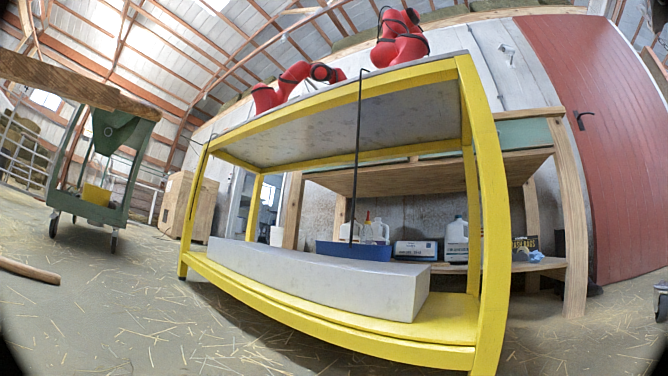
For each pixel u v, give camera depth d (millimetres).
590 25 631
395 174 1021
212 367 263
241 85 4732
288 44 4067
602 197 556
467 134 598
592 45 641
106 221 655
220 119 3847
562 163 517
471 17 1534
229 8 2962
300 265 507
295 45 4094
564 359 174
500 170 270
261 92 1027
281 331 519
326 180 1230
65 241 445
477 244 553
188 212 832
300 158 1050
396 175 1034
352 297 410
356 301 402
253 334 462
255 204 1196
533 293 735
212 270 619
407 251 1114
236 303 677
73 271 300
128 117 731
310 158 1039
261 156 1067
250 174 6367
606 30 522
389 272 410
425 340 260
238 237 2830
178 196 2125
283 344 440
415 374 315
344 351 438
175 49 3240
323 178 1162
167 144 4249
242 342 402
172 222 2025
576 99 740
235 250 669
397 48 693
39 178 1008
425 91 500
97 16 1647
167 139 4201
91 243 623
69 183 2006
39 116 1275
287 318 387
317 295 454
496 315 206
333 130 756
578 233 418
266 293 468
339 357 404
